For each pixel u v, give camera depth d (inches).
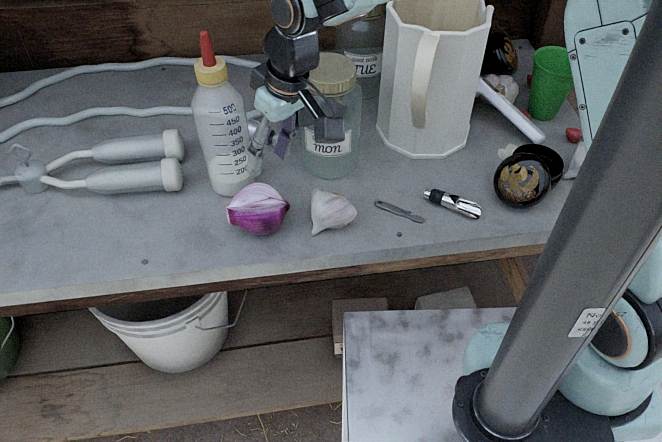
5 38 36.90
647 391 18.45
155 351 43.50
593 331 13.62
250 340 50.17
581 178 10.96
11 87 37.76
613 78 14.30
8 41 37.09
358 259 30.56
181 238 30.05
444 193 32.07
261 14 39.16
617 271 11.53
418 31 29.05
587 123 15.28
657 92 8.60
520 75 41.51
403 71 31.19
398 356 29.16
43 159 33.40
